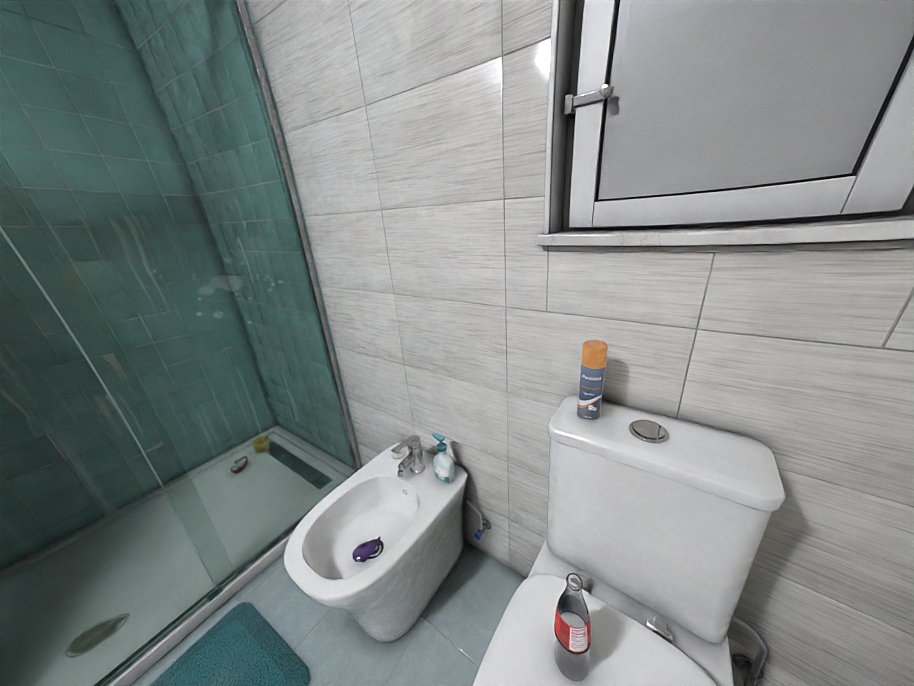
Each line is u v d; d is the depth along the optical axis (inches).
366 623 37.58
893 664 25.19
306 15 33.69
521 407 35.82
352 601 31.50
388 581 33.58
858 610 25.08
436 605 43.82
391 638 39.99
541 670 23.34
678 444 23.71
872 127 18.59
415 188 33.54
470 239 32.01
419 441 43.19
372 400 52.60
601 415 27.50
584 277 27.14
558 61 23.51
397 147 33.01
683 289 23.51
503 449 39.70
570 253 27.10
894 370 19.59
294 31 35.25
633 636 24.82
